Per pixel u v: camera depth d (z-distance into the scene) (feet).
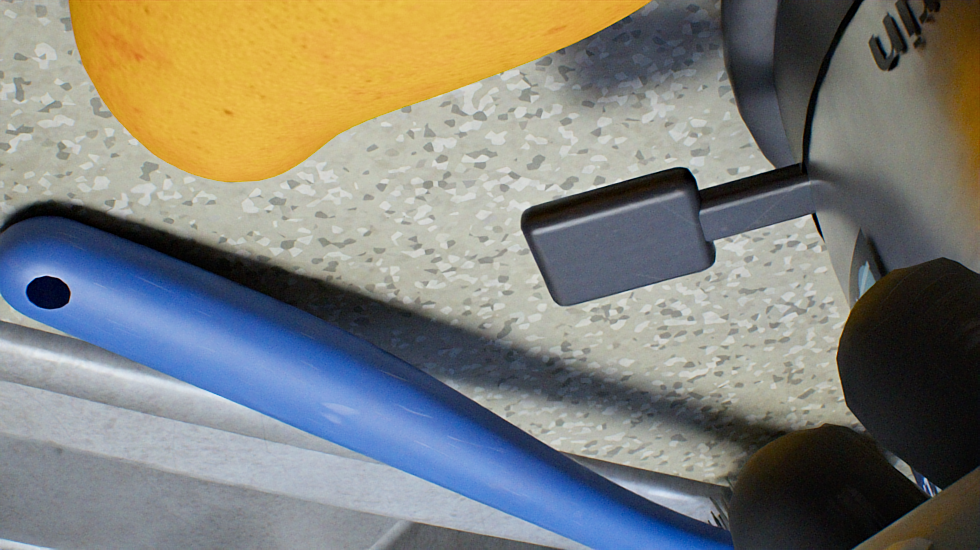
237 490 2.435
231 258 1.099
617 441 1.348
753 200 0.908
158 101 0.751
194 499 2.441
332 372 1.112
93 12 0.732
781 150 1.014
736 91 0.975
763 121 0.991
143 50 0.726
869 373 0.399
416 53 0.688
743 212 0.915
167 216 1.056
